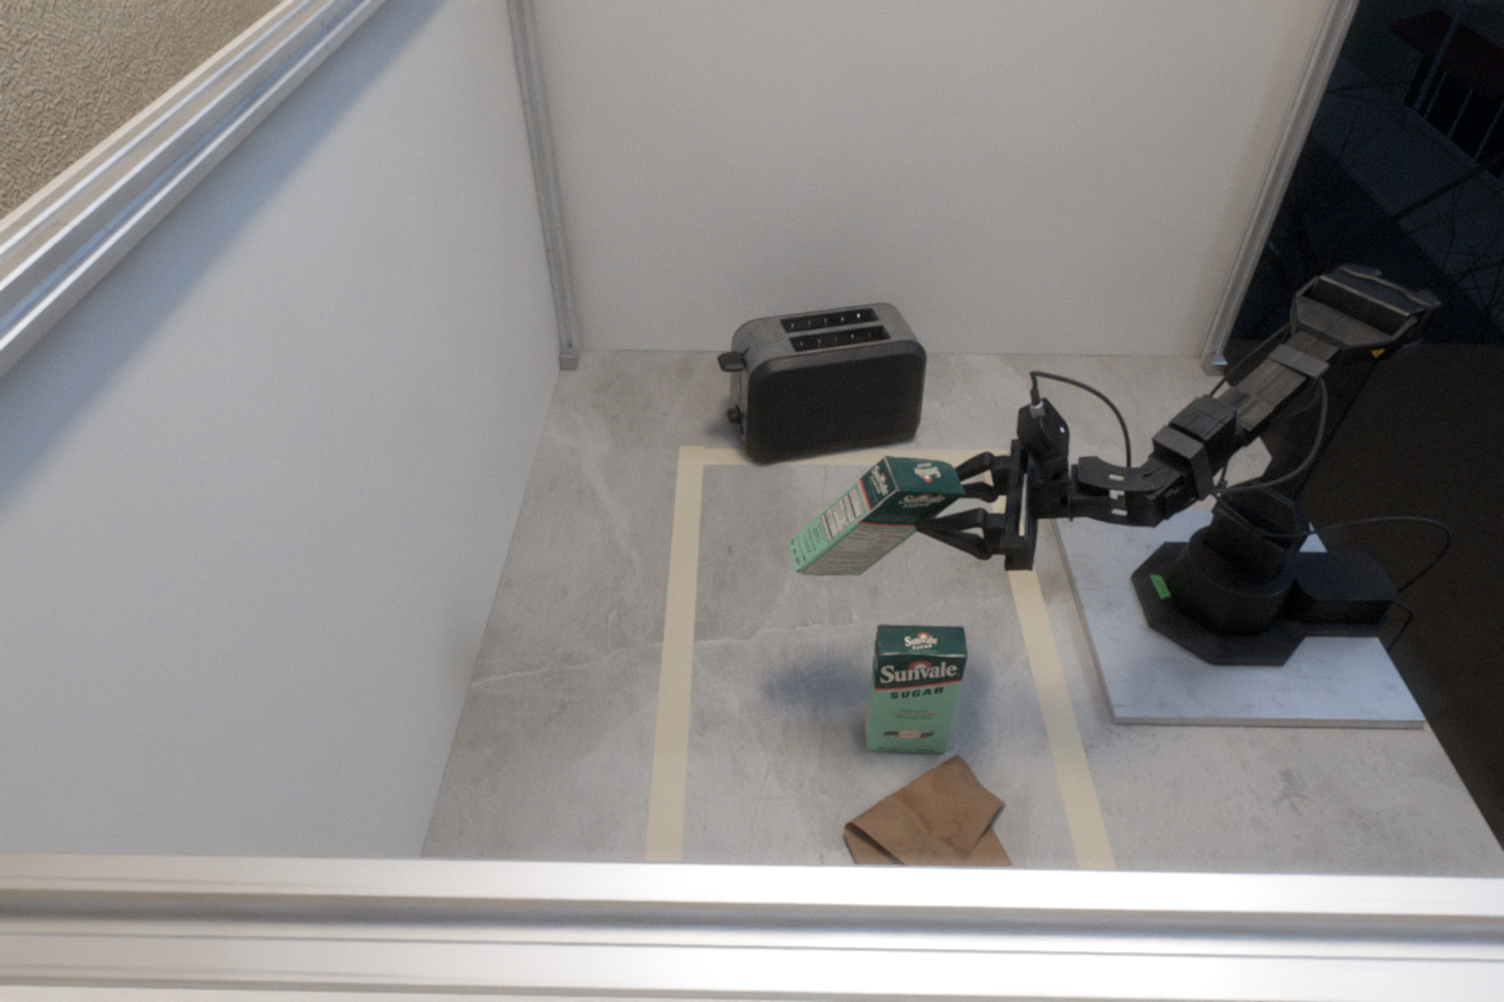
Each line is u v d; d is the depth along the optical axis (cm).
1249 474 145.4
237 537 65.0
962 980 20.1
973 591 127.9
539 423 150.8
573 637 122.1
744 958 20.4
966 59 136.1
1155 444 89.8
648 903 21.3
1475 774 190.1
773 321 143.6
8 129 64.0
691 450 149.5
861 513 92.9
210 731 62.1
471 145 114.8
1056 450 85.7
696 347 169.2
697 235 154.9
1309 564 121.8
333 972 20.2
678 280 160.4
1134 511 90.5
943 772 105.5
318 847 77.4
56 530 48.4
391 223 90.8
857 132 143.3
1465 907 21.2
